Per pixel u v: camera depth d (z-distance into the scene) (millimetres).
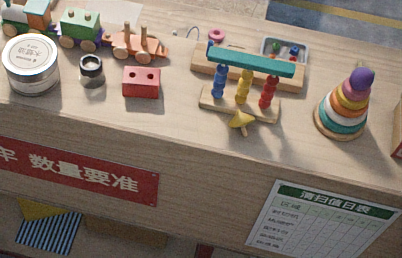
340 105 939
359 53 1616
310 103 1027
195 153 995
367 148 978
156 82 998
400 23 2747
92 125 1008
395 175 951
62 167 1184
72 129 1040
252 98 1013
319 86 1046
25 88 1007
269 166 966
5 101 1027
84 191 1266
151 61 1075
